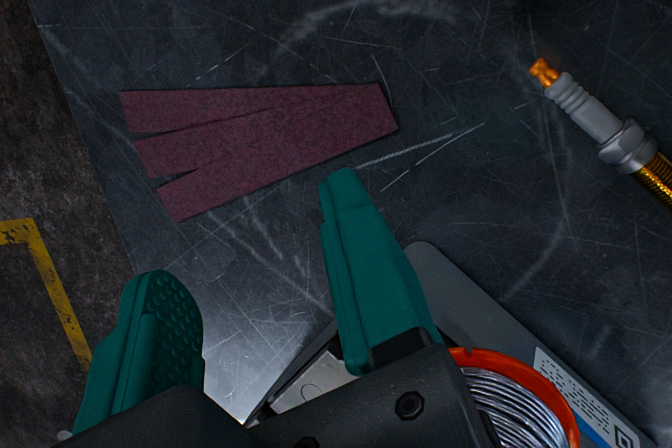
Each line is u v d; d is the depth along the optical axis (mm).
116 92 256
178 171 259
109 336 151
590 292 206
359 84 210
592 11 172
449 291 204
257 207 251
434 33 193
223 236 265
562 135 189
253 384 296
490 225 211
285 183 240
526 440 147
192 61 234
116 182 278
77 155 1484
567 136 189
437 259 215
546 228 203
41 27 259
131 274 1583
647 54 171
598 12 172
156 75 244
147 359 141
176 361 158
